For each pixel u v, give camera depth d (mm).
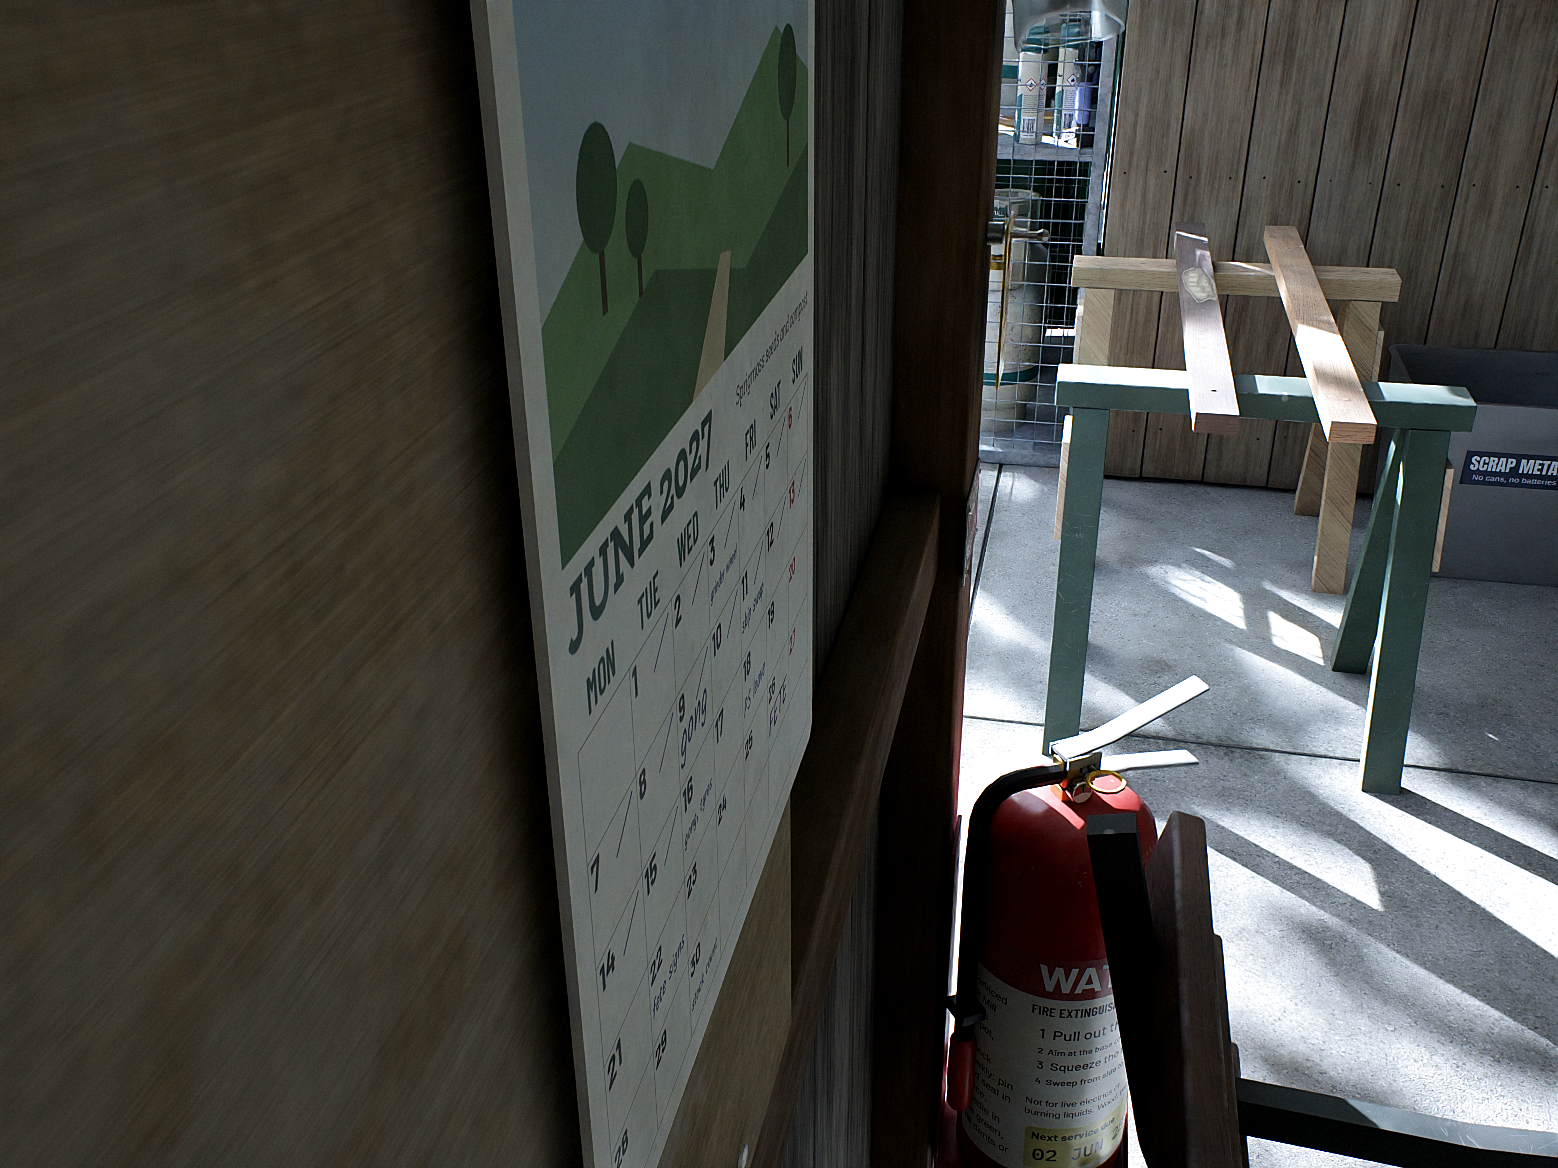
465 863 218
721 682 334
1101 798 1239
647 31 239
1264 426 3407
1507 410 2868
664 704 287
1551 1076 1847
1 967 122
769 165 335
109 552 131
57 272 121
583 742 239
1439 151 3067
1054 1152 1330
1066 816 1219
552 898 259
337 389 168
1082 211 4397
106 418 129
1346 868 2214
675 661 292
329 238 163
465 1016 224
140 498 134
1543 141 3026
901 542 1024
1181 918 952
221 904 154
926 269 1033
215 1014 155
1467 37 2963
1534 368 3160
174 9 133
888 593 955
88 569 128
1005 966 1259
